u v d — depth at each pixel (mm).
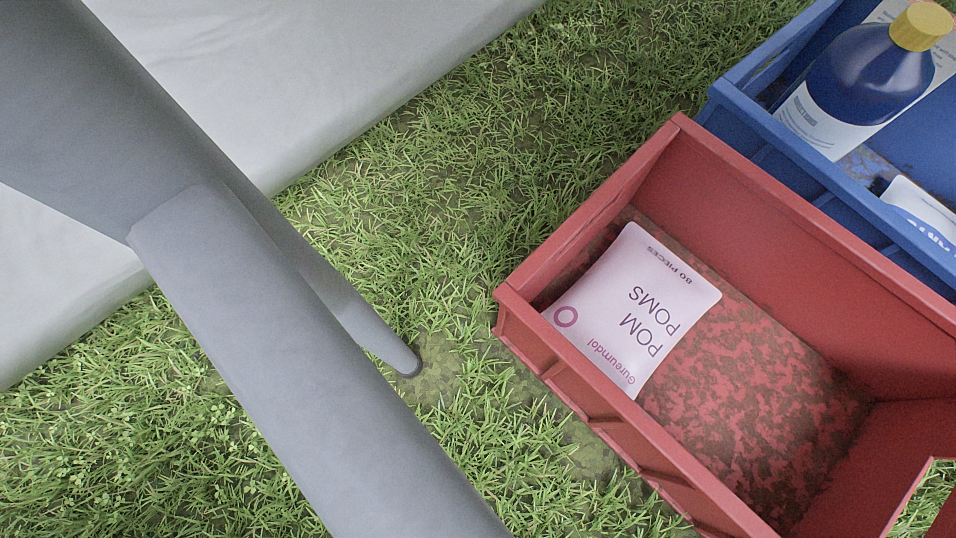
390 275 526
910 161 552
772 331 504
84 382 488
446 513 58
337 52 395
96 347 508
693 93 627
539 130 612
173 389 480
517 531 440
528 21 655
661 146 404
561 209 547
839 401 478
